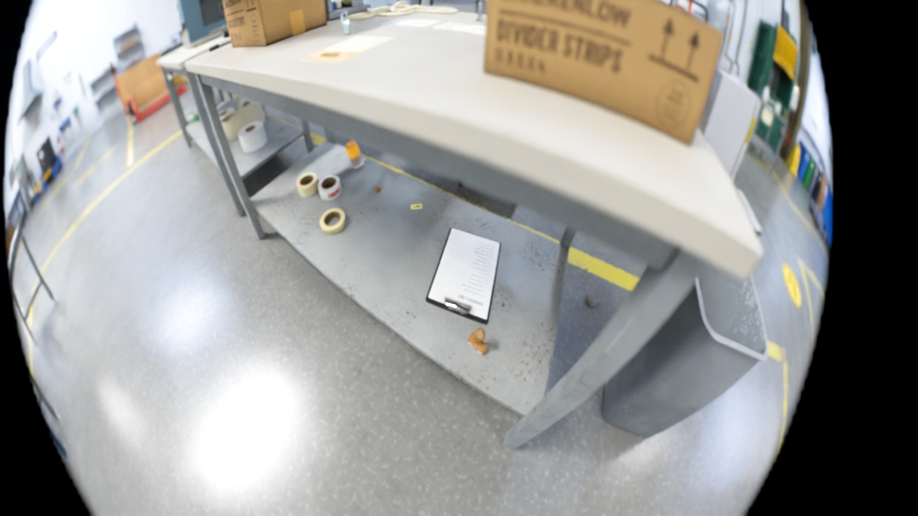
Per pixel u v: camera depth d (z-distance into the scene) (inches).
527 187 10.26
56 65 77.59
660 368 17.49
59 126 98.40
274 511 19.78
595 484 20.42
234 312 38.86
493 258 37.08
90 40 118.45
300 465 24.38
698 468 14.86
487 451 25.99
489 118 8.86
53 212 56.54
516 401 23.66
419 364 34.47
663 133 8.42
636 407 20.67
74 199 64.73
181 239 50.50
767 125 82.44
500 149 8.61
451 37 19.48
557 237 49.82
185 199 61.69
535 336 28.57
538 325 29.52
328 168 54.82
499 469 24.31
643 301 8.73
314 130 86.09
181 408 25.54
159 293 39.18
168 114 124.58
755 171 66.39
